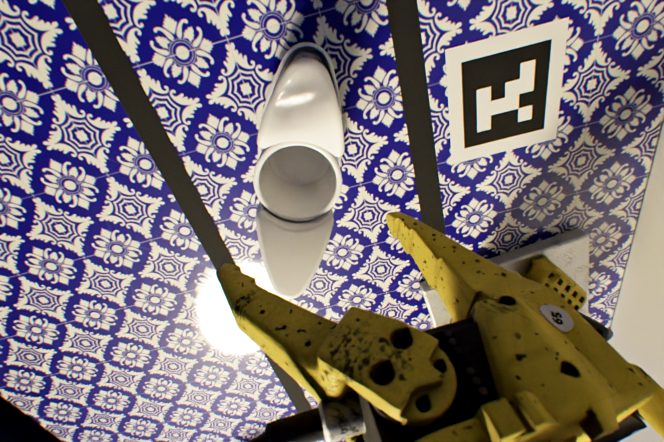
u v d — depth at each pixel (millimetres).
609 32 200
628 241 285
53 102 194
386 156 228
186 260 257
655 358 292
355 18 185
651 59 210
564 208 262
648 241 268
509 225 266
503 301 91
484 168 239
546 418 62
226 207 237
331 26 186
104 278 259
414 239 136
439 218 257
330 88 127
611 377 78
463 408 73
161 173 221
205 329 295
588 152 239
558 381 69
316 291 284
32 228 233
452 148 229
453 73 204
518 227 267
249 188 231
